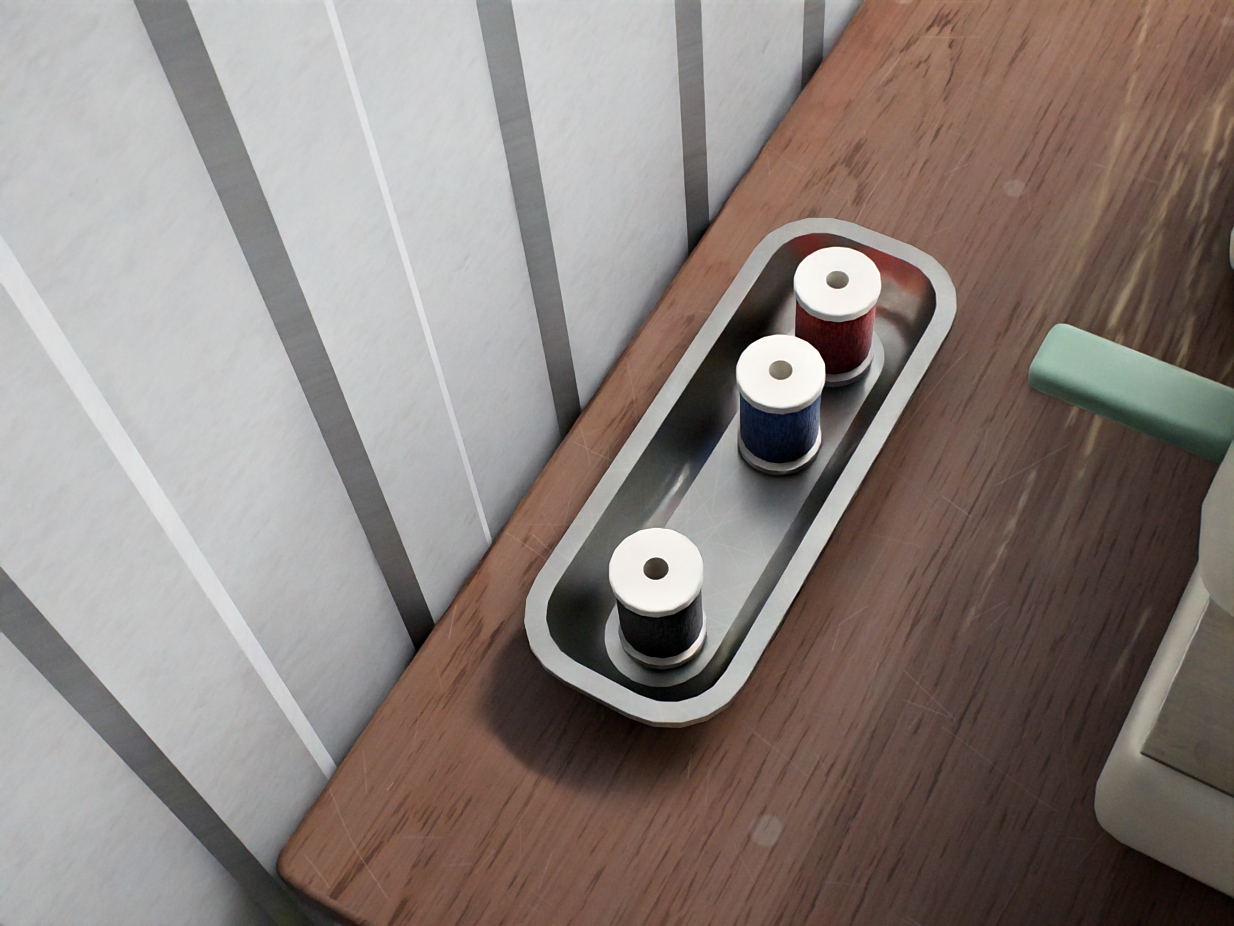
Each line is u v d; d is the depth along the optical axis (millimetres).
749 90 623
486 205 481
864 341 555
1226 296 581
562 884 493
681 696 516
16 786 390
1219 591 325
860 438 555
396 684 532
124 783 434
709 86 584
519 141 476
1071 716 506
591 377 601
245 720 468
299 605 482
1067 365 339
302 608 484
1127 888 477
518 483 596
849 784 501
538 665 531
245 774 483
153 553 390
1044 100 636
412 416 482
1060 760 499
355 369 440
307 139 375
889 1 670
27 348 319
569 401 597
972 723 507
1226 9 652
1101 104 632
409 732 523
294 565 468
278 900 550
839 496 519
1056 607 525
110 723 411
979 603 528
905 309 577
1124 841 444
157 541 389
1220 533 315
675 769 508
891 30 662
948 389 571
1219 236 595
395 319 448
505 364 541
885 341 580
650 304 641
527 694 526
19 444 329
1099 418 560
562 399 594
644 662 520
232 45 336
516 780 511
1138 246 596
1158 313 580
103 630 384
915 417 567
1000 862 484
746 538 545
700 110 589
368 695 555
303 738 511
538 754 515
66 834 419
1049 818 490
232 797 482
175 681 424
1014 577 532
